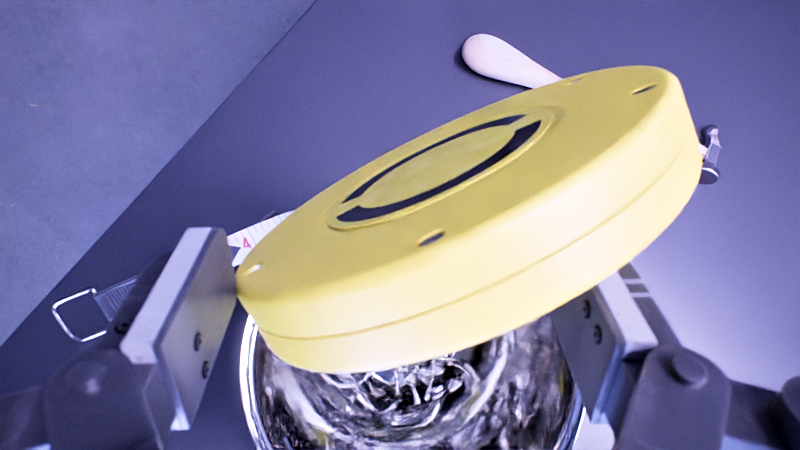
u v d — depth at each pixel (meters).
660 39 0.502
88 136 1.331
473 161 0.130
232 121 0.469
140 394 0.076
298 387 0.308
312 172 0.465
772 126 0.493
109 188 1.313
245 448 0.427
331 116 0.474
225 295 0.118
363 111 0.476
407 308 0.092
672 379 0.079
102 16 1.383
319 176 0.465
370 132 0.474
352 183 0.179
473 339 0.093
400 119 0.477
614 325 0.090
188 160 0.461
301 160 0.466
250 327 0.258
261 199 0.459
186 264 0.102
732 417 0.080
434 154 0.160
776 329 0.463
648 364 0.082
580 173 0.090
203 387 0.104
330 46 0.485
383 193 0.144
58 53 1.361
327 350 0.104
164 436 0.090
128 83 1.358
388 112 0.477
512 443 0.290
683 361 0.080
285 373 0.295
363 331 0.097
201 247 0.107
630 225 0.094
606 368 0.091
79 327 0.435
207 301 0.106
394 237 0.104
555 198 0.088
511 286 0.090
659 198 0.097
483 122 0.170
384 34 0.489
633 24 0.503
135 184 1.317
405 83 0.482
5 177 1.304
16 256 1.276
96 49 1.368
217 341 0.112
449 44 0.491
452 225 0.094
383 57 0.485
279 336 0.114
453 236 0.089
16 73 1.347
